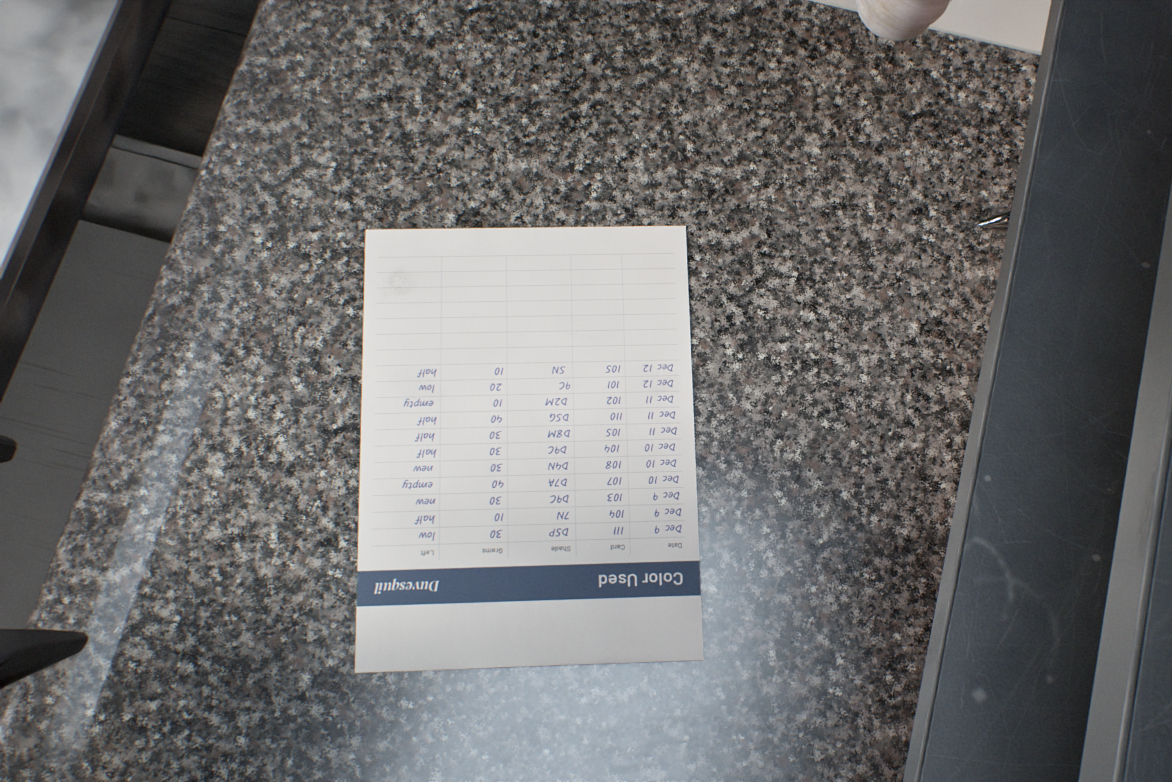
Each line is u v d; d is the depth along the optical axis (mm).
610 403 751
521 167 785
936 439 758
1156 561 254
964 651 421
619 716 708
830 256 783
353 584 717
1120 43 481
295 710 699
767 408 756
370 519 726
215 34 1819
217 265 757
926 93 814
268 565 717
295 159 778
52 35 771
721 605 726
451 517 729
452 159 784
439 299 761
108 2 779
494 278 766
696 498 740
